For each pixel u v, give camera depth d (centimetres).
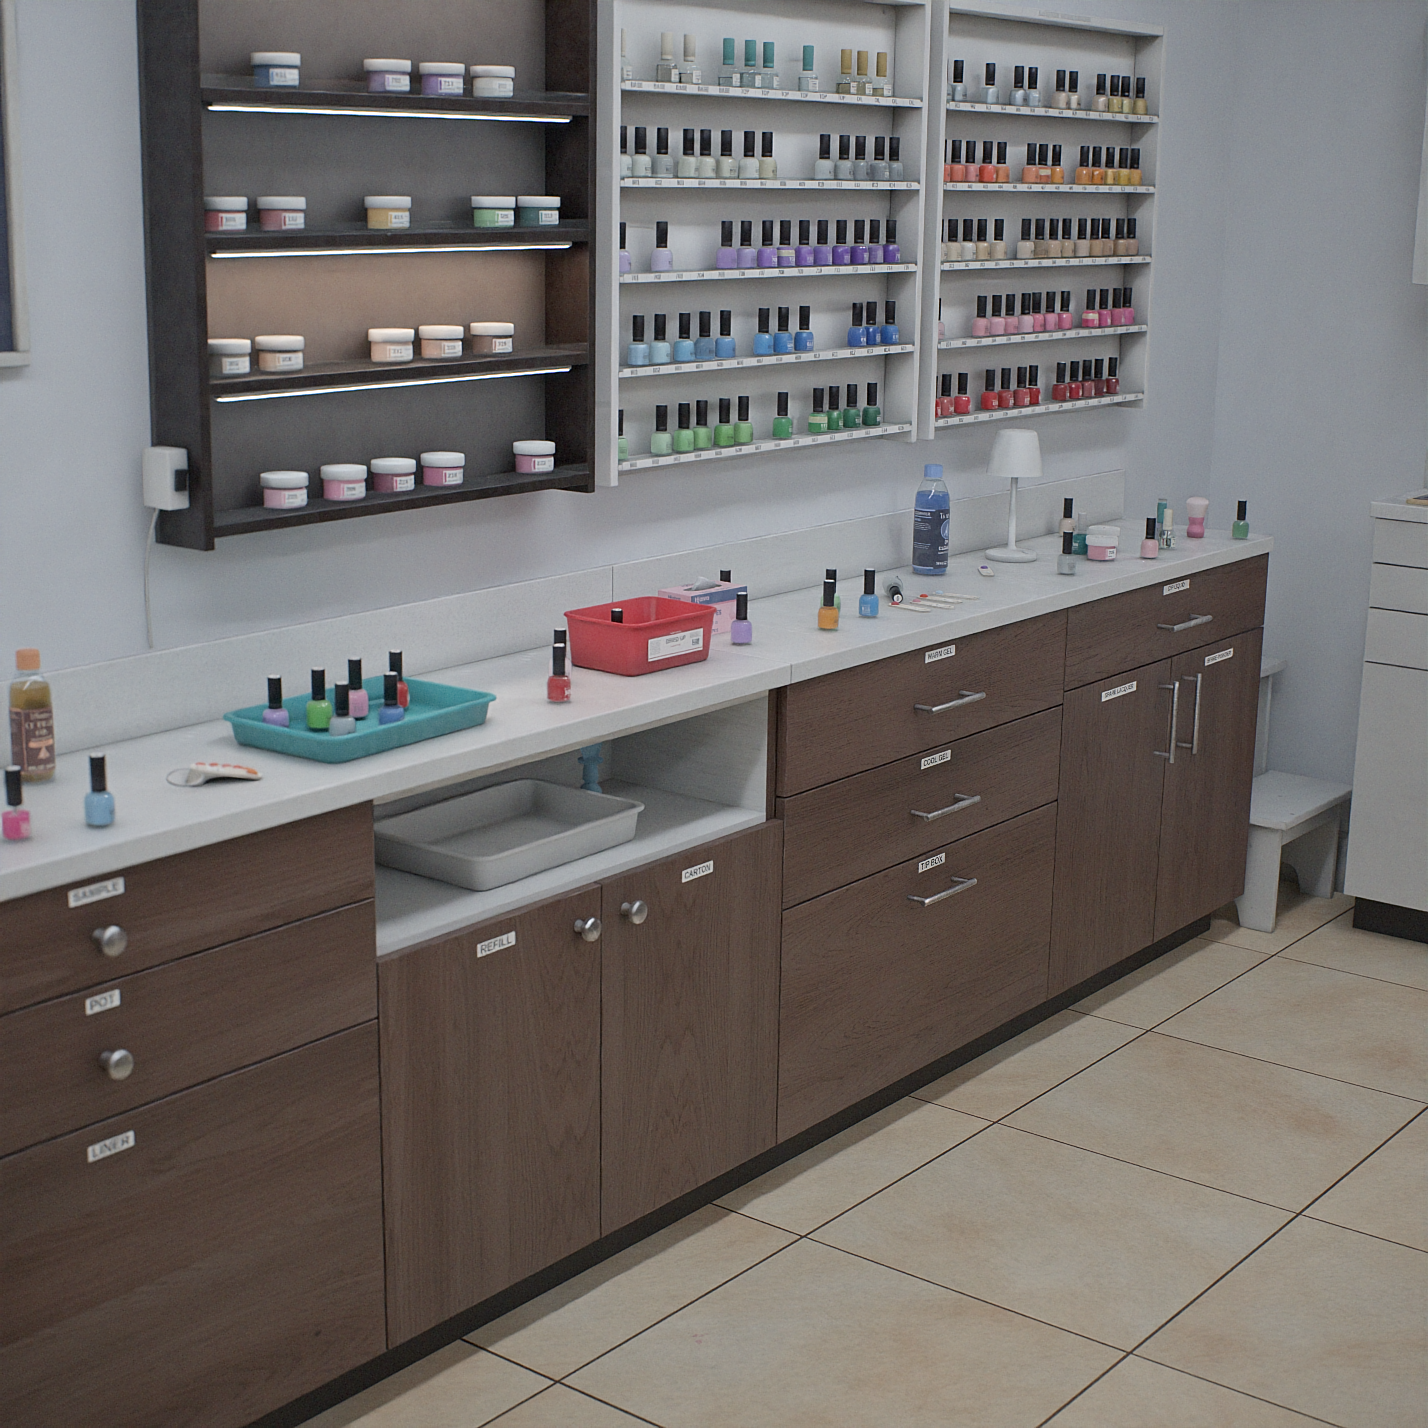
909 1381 289.9
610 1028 302.0
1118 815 410.3
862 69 362.4
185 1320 249.7
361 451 294.8
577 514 332.4
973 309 406.3
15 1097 226.6
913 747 350.9
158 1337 246.9
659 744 336.1
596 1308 307.4
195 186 256.6
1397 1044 406.2
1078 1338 301.4
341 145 283.6
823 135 357.1
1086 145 428.7
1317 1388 289.1
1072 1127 368.9
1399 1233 332.5
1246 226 480.3
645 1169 313.3
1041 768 384.5
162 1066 241.3
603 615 321.2
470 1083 281.4
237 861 245.2
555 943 290.1
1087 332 428.1
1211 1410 283.7
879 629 345.2
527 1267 296.1
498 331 302.1
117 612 269.5
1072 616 384.6
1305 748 493.6
